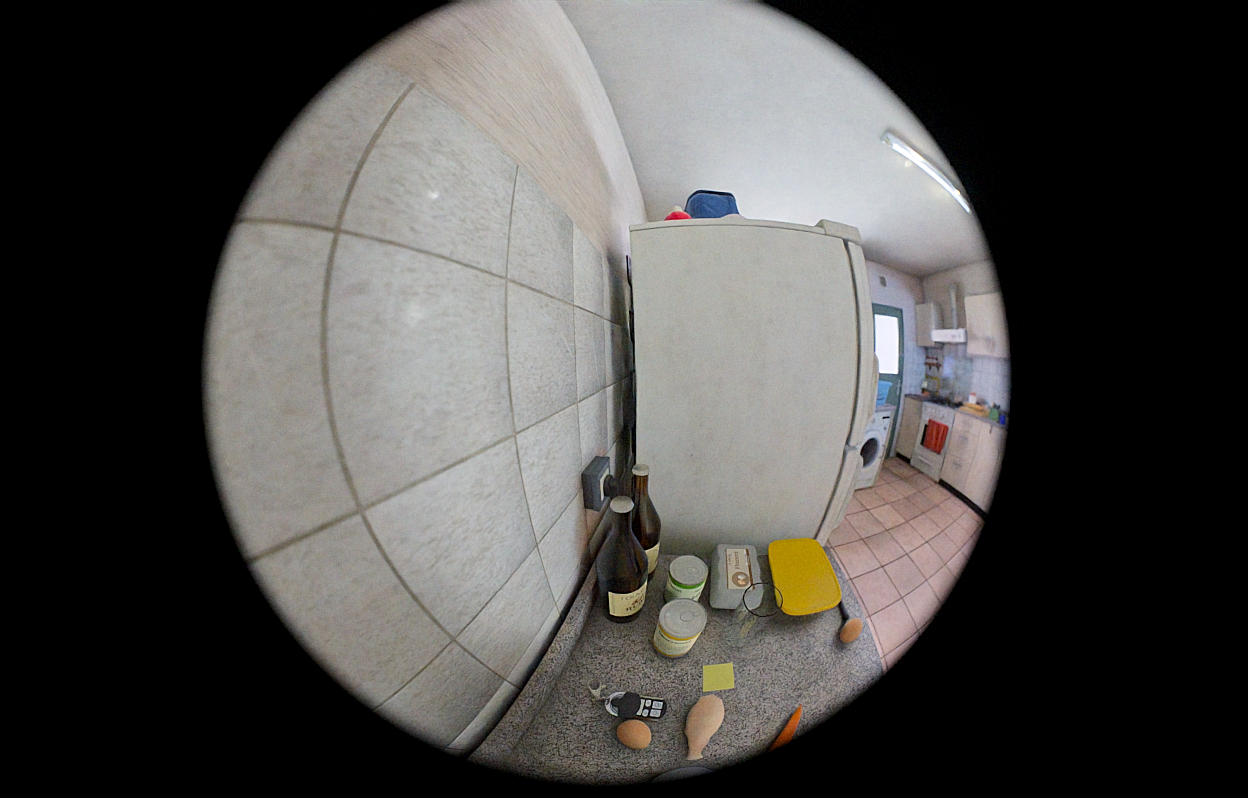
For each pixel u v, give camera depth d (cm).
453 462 13.4
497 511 17.0
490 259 16.4
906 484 85.4
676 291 41.5
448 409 13.4
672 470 46.0
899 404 132.8
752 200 116.2
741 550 34.4
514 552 18.1
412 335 10.6
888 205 47.6
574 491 32.8
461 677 5.9
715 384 41.4
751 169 85.2
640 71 35.4
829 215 98.0
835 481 34.3
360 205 5.3
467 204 12.8
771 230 33.1
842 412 32.4
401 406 9.9
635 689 12.9
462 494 13.7
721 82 33.1
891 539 52.1
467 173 11.7
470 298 14.9
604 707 9.7
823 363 33.3
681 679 13.5
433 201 9.9
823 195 80.6
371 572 5.3
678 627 18.9
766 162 74.9
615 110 58.6
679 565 31.1
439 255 11.7
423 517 10.1
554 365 27.9
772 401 37.9
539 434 24.5
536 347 24.0
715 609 26.3
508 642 13.1
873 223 75.6
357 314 7.0
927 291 83.6
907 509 61.3
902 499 74.8
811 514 35.8
